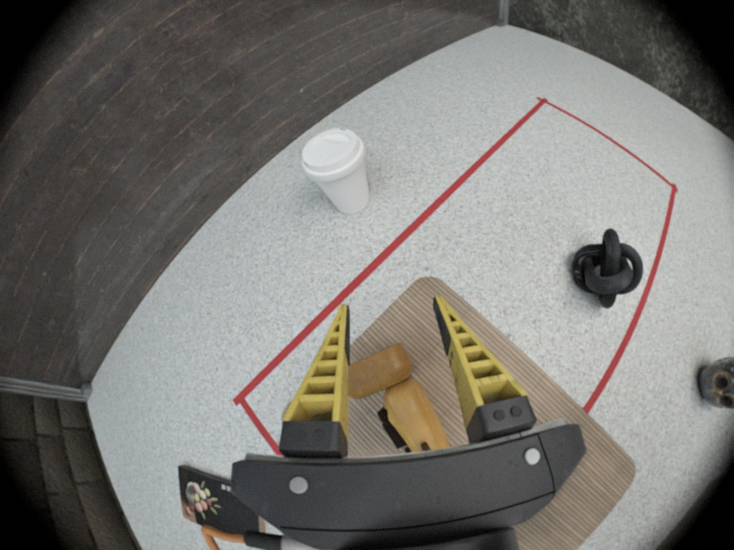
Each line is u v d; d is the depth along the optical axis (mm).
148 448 367
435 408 309
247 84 393
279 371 373
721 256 241
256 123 466
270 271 440
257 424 349
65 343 366
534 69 516
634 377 248
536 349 306
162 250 483
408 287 375
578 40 675
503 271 354
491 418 86
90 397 451
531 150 418
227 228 505
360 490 66
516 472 63
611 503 189
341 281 404
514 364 305
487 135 450
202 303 452
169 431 372
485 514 54
